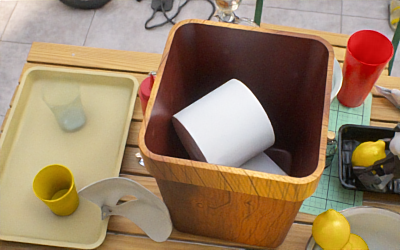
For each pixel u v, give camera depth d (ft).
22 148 3.469
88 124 3.562
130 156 3.453
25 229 3.187
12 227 3.194
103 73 3.665
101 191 2.924
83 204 3.269
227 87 2.730
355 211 2.966
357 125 3.415
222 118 2.613
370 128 3.409
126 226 3.210
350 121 3.580
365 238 3.156
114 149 3.465
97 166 3.402
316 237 2.767
